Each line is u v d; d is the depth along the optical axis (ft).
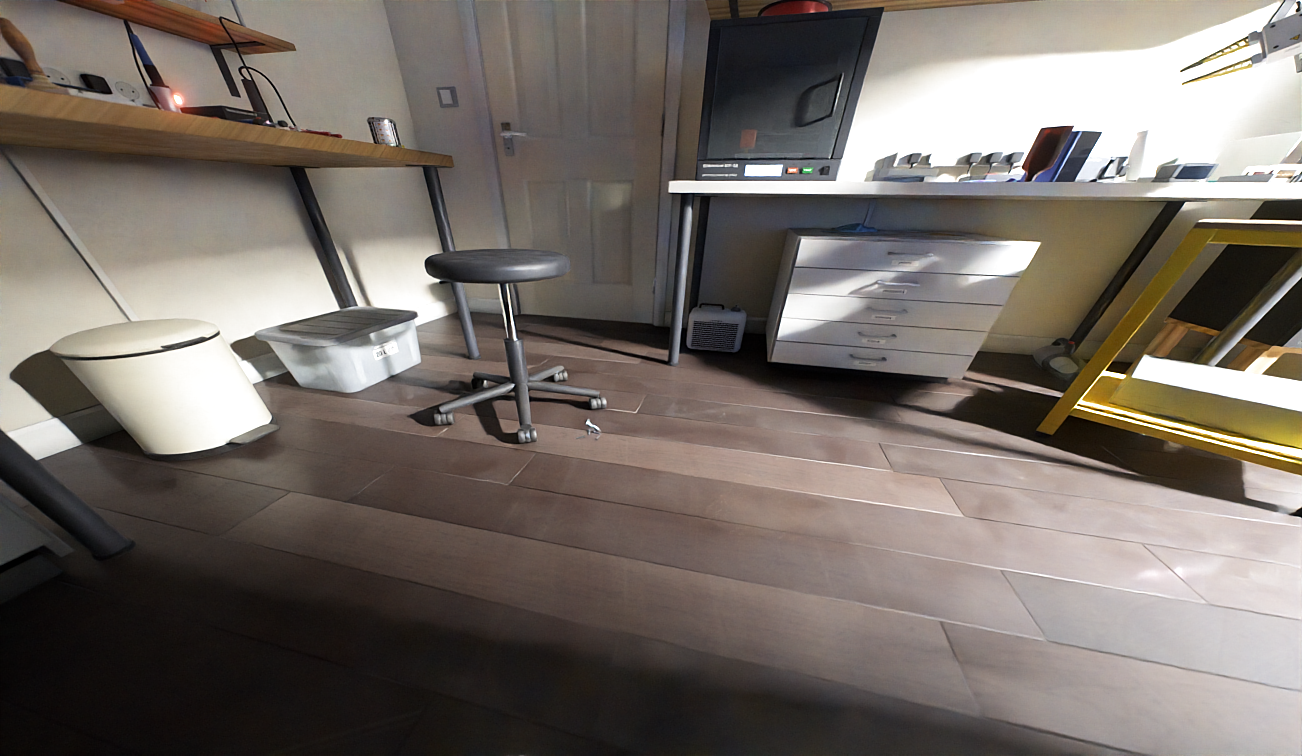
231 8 3.876
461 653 1.882
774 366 5.206
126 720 1.625
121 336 2.783
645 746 1.570
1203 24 3.879
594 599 2.148
